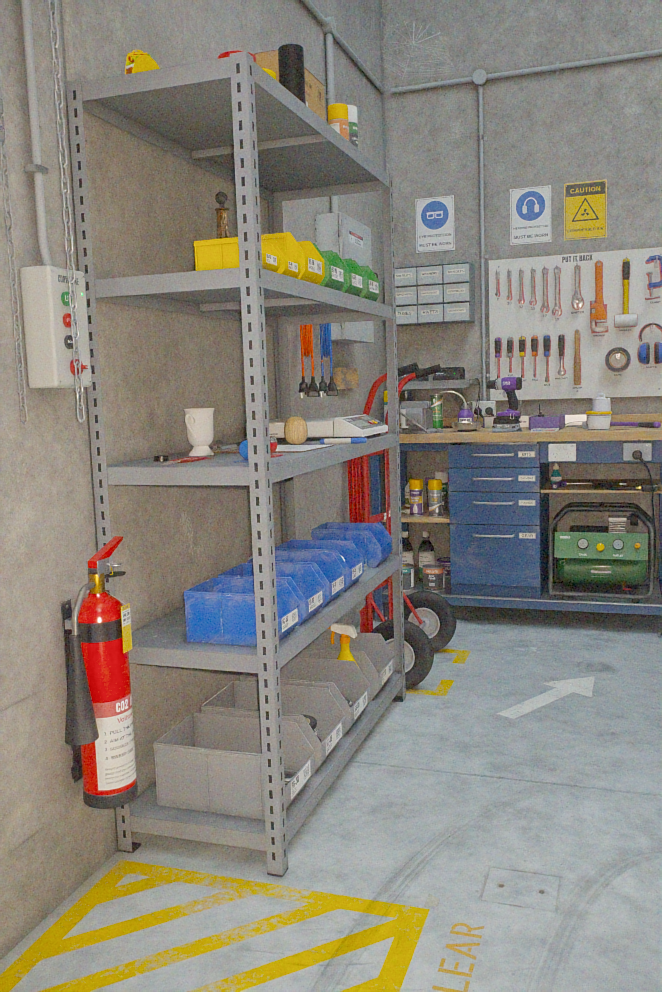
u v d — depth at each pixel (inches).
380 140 174.35
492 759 103.28
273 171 109.06
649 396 166.72
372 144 168.93
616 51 160.99
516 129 168.25
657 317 163.19
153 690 91.83
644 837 84.69
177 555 96.56
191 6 98.83
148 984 66.13
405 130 174.95
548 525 171.00
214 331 104.85
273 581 77.34
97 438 80.22
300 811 84.47
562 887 76.86
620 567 154.97
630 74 160.74
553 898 75.28
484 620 163.19
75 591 78.71
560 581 165.03
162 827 83.52
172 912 75.14
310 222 136.27
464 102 170.67
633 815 89.00
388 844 85.03
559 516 154.37
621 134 162.49
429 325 178.37
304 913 74.35
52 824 75.76
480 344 175.59
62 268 71.97
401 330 180.34
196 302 98.74
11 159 70.18
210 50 103.38
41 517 74.07
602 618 161.79
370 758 104.71
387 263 117.15
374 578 108.79
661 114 159.95
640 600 152.32
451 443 157.92
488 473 155.35
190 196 98.89
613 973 65.57
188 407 98.76
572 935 70.20
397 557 120.06
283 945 70.20
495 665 137.25
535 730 111.35
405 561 171.17
